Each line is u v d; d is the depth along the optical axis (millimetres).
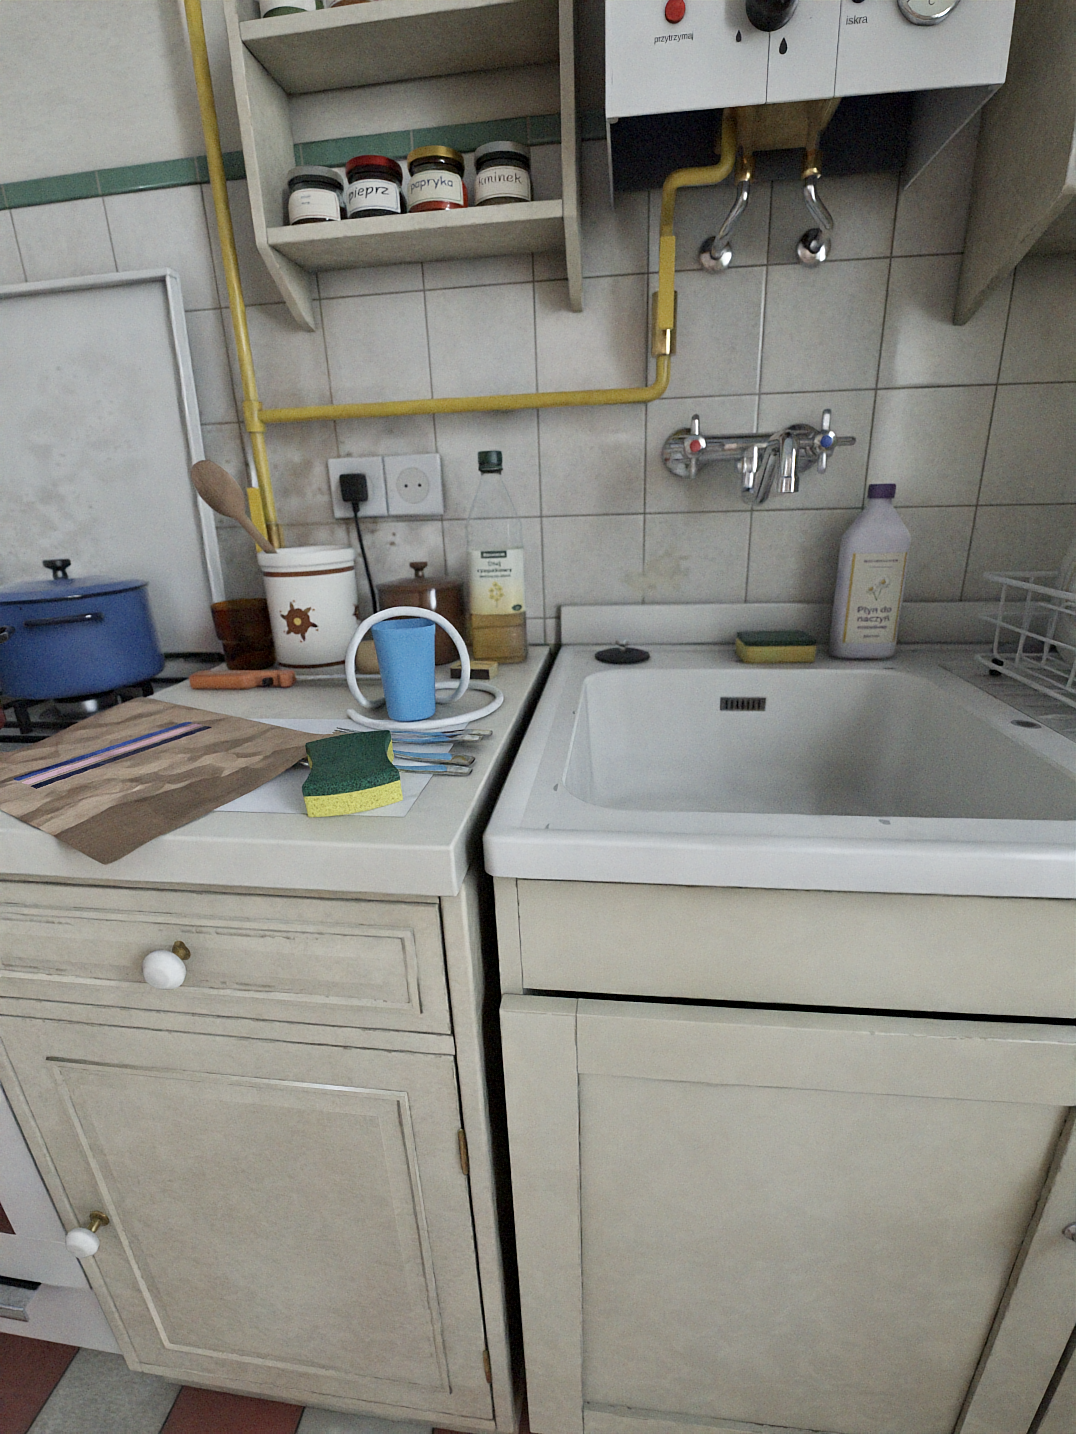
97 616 781
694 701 860
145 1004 543
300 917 490
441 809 481
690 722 868
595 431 893
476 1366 664
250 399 886
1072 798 511
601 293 837
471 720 664
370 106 804
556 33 711
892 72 559
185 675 1033
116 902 509
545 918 484
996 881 403
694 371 854
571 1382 652
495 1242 592
